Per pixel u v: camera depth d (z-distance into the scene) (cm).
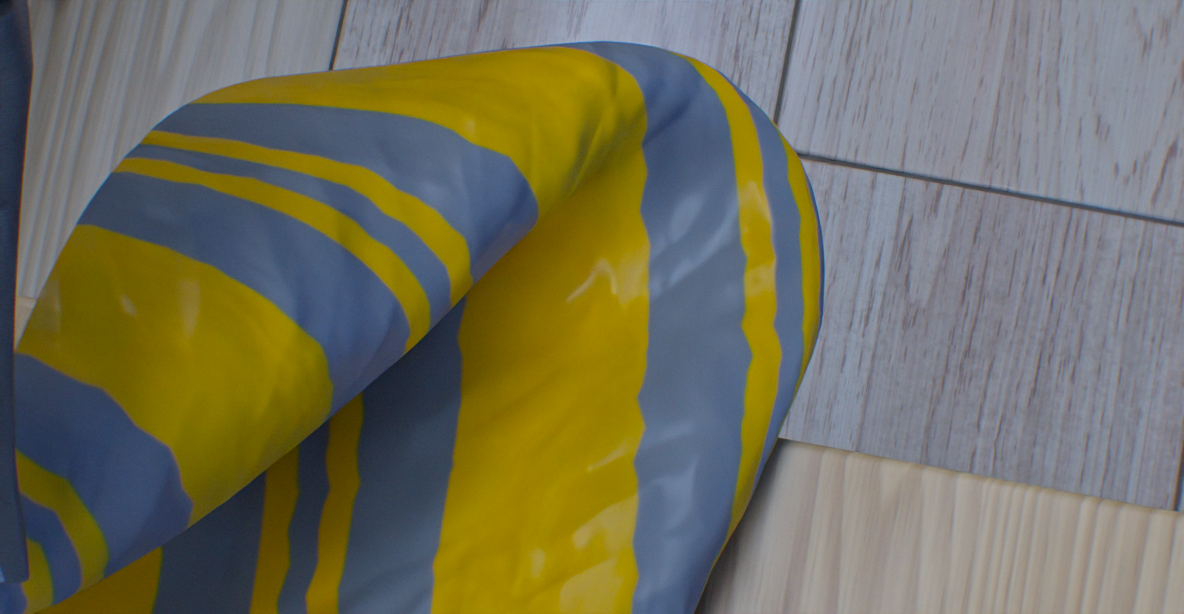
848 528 70.6
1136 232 149.7
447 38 152.6
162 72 152.5
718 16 152.6
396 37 152.7
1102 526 70.5
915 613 70.1
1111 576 70.2
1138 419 147.6
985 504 70.6
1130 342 148.5
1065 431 147.6
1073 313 148.9
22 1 48.6
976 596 70.2
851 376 148.4
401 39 152.7
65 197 151.2
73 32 153.1
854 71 151.8
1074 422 147.7
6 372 51.2
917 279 149.4
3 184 48.8
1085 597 70.1
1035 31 152.1
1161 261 149.4
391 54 152.5
